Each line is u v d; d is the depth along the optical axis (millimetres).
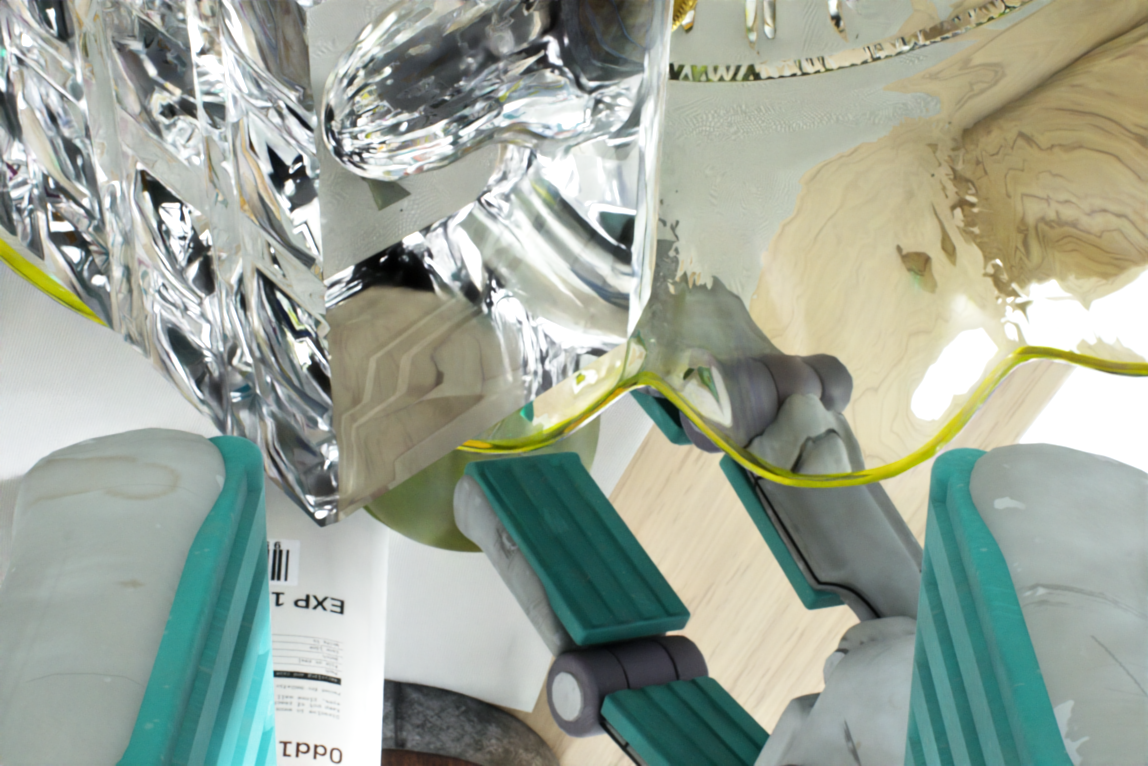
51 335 556
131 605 131
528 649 650
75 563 135
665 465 597
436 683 660
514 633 644
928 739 147
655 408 416
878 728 358
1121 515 140
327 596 565
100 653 127
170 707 124
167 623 131
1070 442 1546
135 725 123
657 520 613
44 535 138
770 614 643
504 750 657
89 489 140
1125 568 136
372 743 552
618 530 460
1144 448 1566
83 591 132
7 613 132
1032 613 132
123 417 577
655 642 448
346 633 561
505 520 453
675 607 449
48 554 136
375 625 570
